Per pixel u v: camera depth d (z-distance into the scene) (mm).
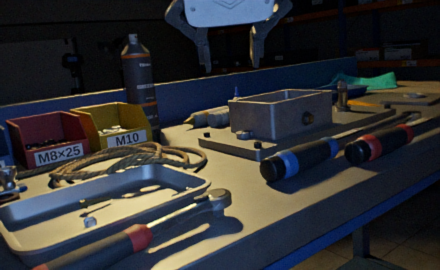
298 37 3842
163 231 341
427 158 544
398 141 538
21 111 787
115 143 717
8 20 3591
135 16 4355
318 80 1348
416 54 2560
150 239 329
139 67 844
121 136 722
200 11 416
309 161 491
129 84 854
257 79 1173
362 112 783
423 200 2477
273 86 1218
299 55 3359
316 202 403
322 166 517
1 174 519
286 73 1247
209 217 390
